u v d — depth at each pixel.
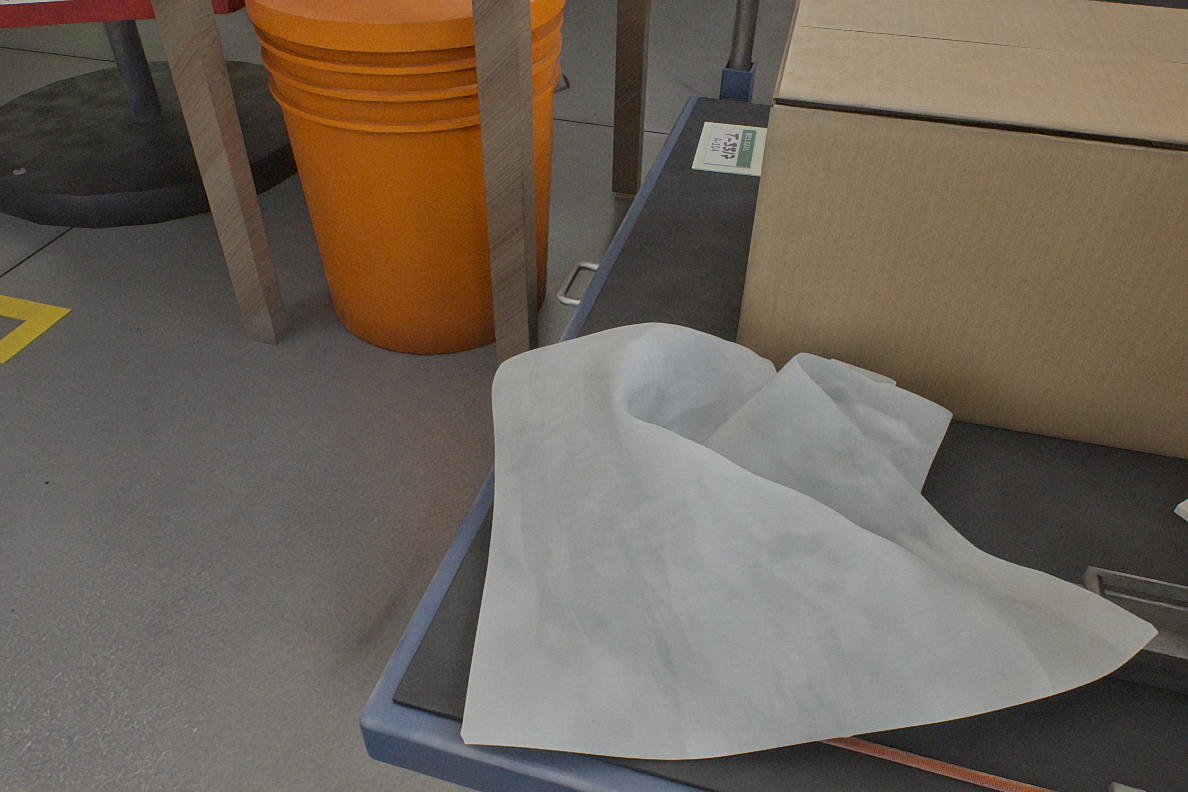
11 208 1.244
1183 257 0.519
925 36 0.602
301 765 0.648
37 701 0.682
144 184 1.226
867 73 0.545
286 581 0.774
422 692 0.462
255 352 1.022
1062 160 0.502
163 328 1.055
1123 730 0.451
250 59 1.734
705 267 0.783
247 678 0.701
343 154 0.864
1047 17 0.638
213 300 1.101
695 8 2.020
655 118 1.544
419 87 0.809
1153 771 0.435
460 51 0.800
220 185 0.905
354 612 0.751
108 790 0.631
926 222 0.545
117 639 0.726
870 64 0.557
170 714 0.676
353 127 0.831
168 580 0.773
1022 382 0.597
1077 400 0.595
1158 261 0.524
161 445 0.902
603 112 1.560
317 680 0.701
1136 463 0.601
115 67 1.560
